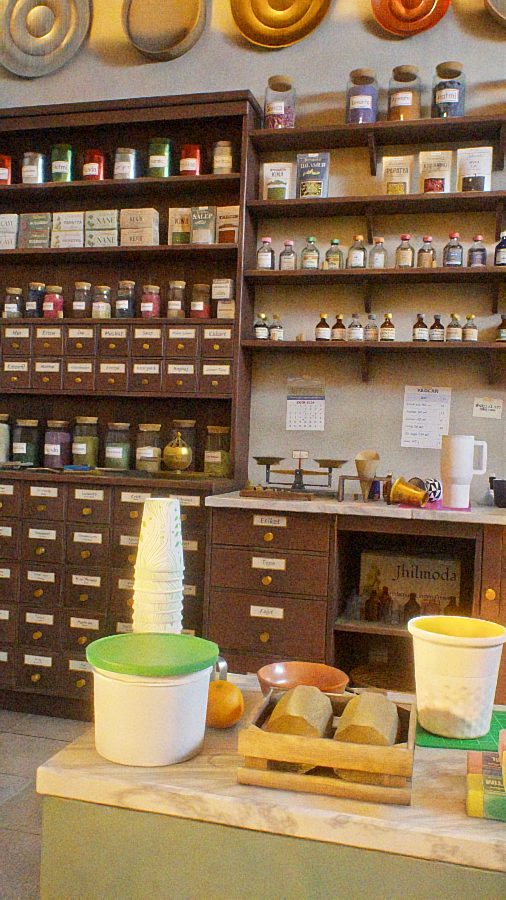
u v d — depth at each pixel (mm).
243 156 2990
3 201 3427
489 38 2948
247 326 3095
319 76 3111
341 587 2683
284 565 2571
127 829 1012
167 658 1086
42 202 3405
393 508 2460
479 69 2958
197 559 2790
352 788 980
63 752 1096
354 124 2893
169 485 2798
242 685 1423
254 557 2596
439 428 3003
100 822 1021
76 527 2909
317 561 2545
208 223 3085
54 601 2934
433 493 2697
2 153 3453
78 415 3369
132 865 1011
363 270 2889
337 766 984
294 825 956
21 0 3433
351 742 986
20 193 3301
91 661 1080
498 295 2947
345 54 3085
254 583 2598
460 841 907
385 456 3057
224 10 3208
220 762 1083
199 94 3001
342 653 2773
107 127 3291
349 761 980
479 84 2958
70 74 3384
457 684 1177
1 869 1935
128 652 1108
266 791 1000
